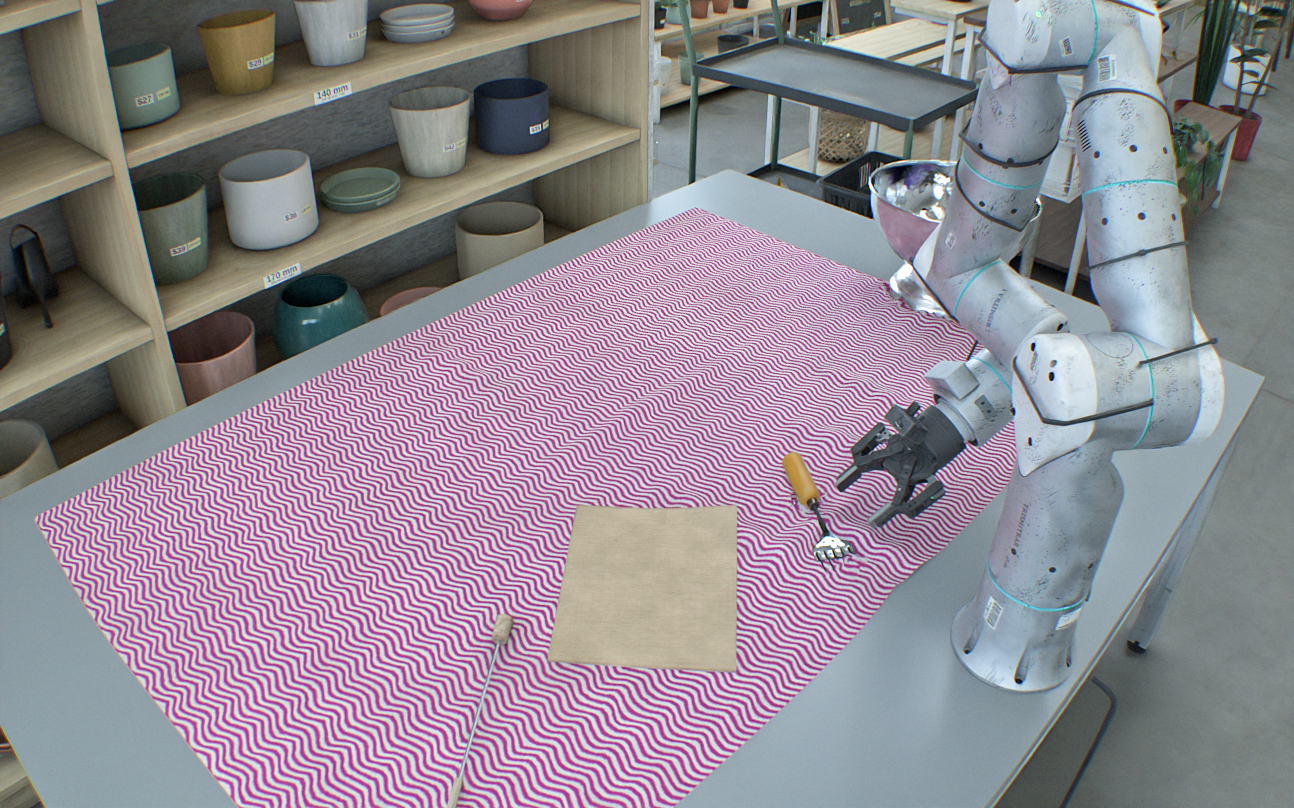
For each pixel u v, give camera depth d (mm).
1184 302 930
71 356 1490
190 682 1121
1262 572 2253
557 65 2365
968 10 3265
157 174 1825
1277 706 1909
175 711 1084
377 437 1521
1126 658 2054
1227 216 4091
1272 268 3673
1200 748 1840
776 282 1927
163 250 1630
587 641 1187
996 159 1111
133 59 1555
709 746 1067
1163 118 939
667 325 1792
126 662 1141
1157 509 1379
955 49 4479
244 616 1213
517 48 2383
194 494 1406
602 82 2292
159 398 1697
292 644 1178
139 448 1497
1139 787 1777
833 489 1423
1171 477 1439
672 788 1022
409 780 1025
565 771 1040
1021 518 1029
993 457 1481
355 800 1001
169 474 1443
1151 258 926
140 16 1660
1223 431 1537
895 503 1300
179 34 1735
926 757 1048
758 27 5819
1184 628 2117
